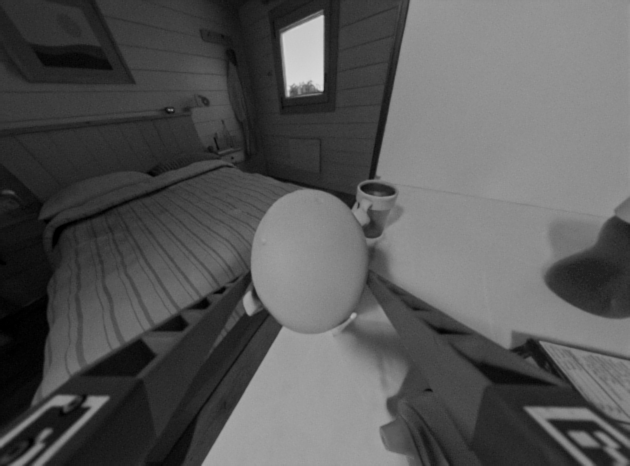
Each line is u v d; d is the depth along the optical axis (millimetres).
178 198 1159
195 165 1608
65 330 481
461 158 400
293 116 2230
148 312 515
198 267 620
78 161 1292
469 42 316
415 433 103
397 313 71
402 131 443
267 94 2322
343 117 1841
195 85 1843
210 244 742
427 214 377
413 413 110
